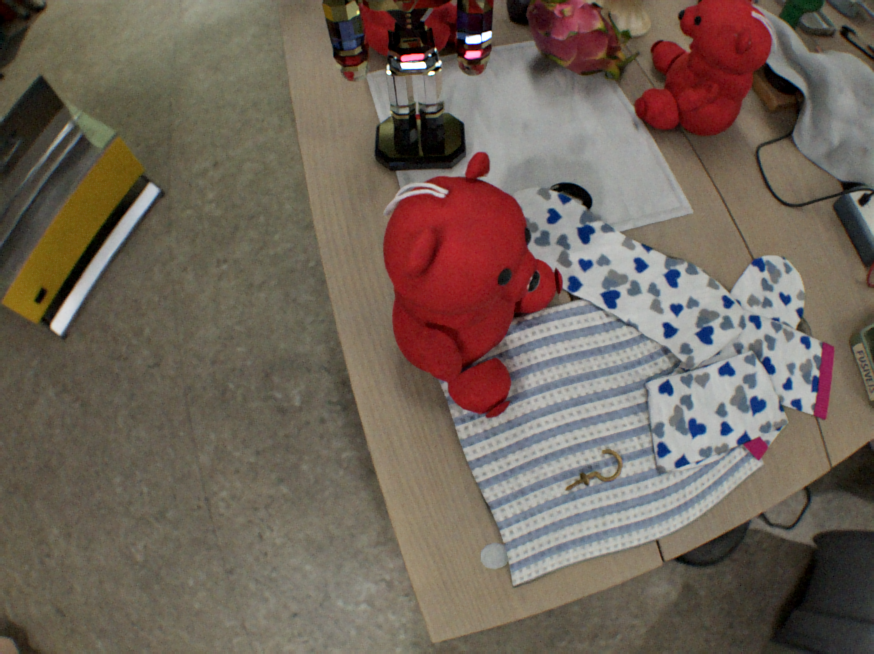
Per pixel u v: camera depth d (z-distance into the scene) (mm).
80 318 1338
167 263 1396
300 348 1309
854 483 1146
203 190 1480
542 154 457
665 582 1093
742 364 373
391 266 278
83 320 1335
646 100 445
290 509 1169
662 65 475
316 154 460
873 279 417
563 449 370
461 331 340
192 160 1522
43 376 1271
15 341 1309
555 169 451
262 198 1464
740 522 345
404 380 389
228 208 1455
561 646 1046
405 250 270
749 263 422
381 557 1132
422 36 326
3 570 1034
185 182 1493
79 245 1225
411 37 326
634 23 508
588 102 480
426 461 369
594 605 1082
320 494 1183
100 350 1303
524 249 284
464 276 263
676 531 346
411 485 363
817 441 364
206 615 1059
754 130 476
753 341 392
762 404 368
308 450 1220
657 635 1043
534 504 355
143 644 1010
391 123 448
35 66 1802
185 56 1709
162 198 1475
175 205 1464
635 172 451
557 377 388
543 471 364
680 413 368
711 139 469
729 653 1004
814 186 453
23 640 950
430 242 252
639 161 456
